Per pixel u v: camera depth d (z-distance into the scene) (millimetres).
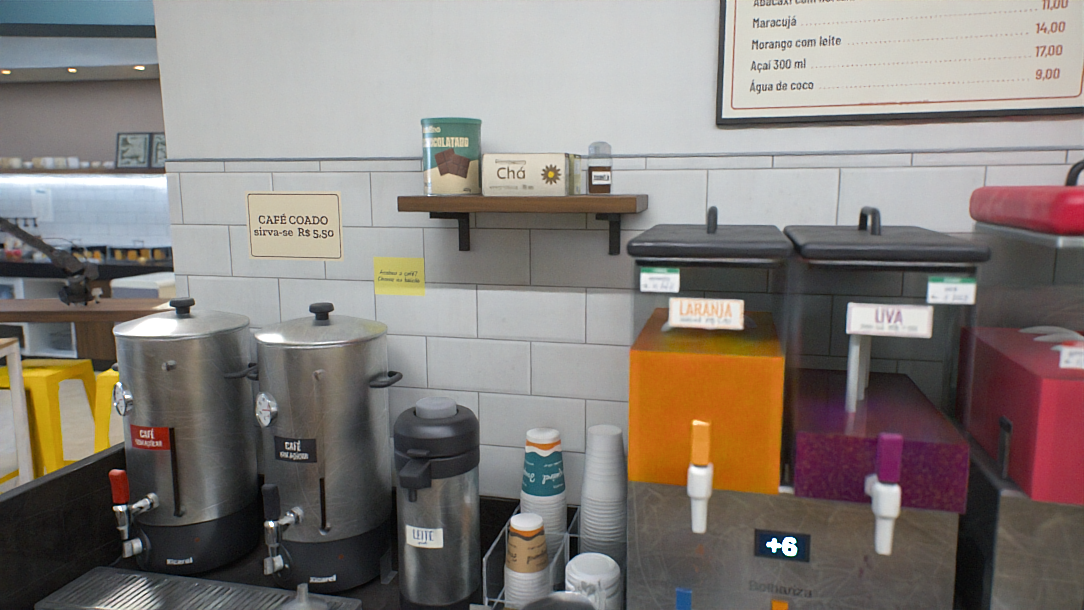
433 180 1222
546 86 1290
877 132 1176
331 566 1250
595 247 1302
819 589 968
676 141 1251
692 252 899
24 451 3116
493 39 1300
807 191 1206
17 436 3103
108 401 3273
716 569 997
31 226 7084
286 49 1396
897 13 1135
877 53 1149
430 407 1178
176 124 1475
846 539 950
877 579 948
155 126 6611
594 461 1246
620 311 1308
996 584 896
